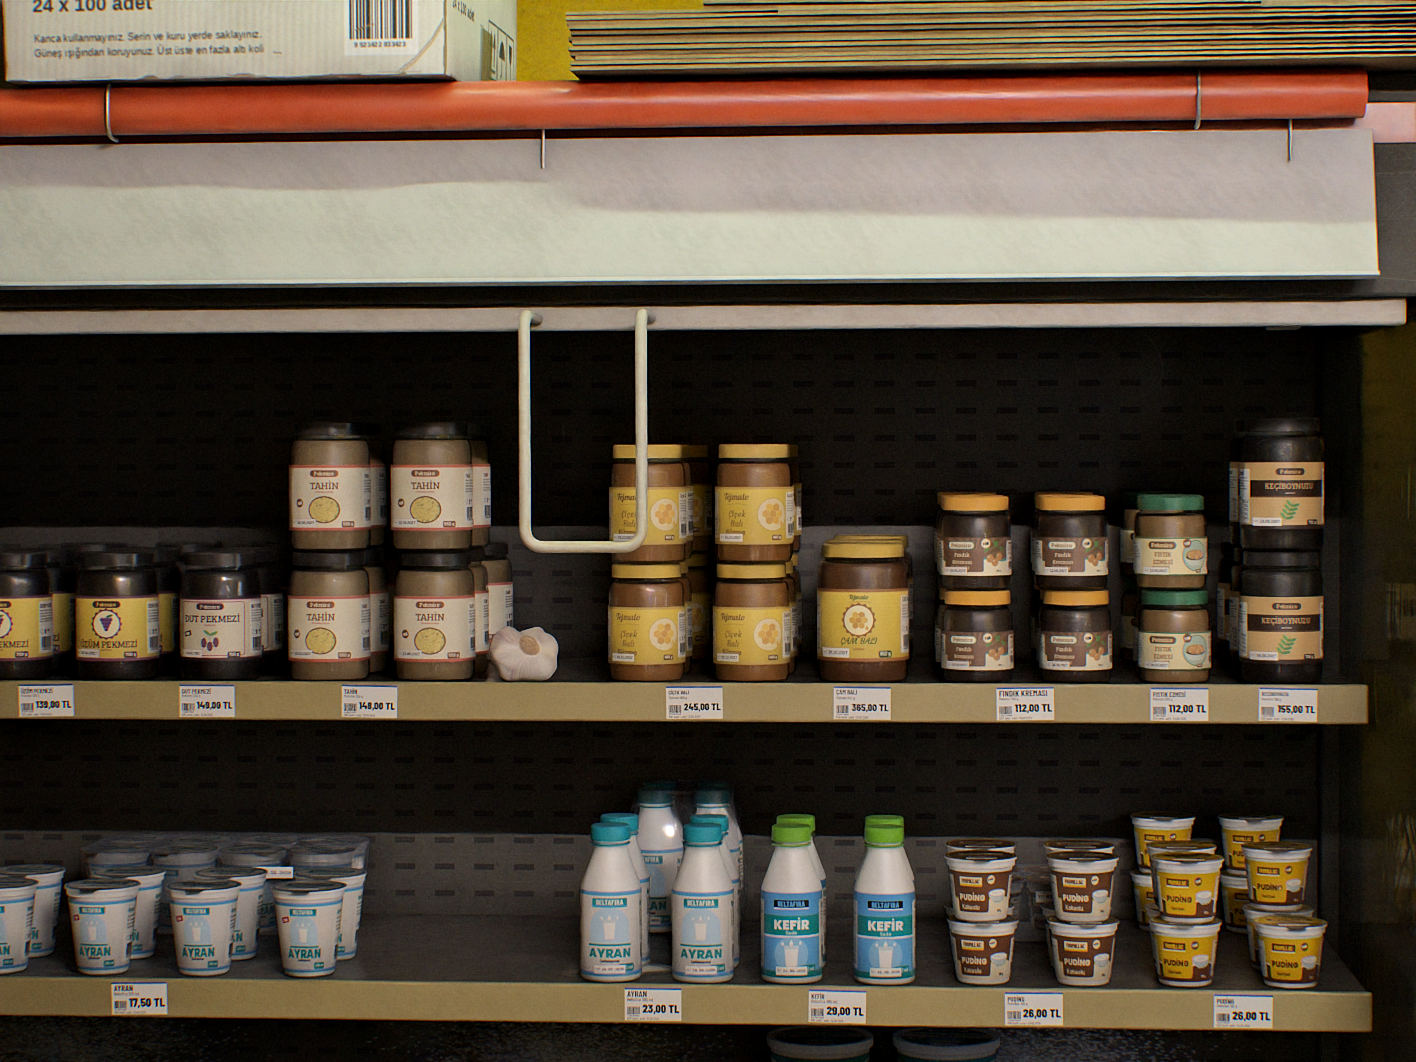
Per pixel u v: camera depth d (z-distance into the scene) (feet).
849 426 10.507
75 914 9.425
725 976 9.263
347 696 9.318
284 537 10.683
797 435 10.523
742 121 8.106
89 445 10.732
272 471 10.680
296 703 9.333
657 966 9.552
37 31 8.199
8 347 10.746
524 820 10.642
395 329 8.380
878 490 10.505
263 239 8.236
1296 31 7.816
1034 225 8.068
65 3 8.185
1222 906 10.449
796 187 8.151
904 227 8.096
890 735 10.527
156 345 10.701
